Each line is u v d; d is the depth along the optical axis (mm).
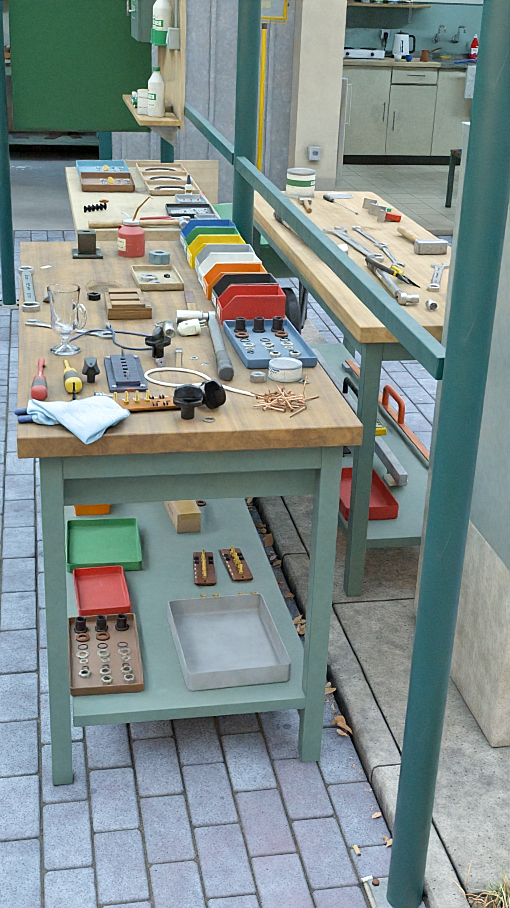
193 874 2302
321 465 2334
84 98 5617
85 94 5611
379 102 10194
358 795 2540
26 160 9932
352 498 3149
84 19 5474
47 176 9274
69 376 2384
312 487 2401
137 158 7452
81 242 3424
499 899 2220
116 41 5540
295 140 7387
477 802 2473
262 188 3201
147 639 2753
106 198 4171
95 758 2619
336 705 2842
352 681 2871
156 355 2607
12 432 4356
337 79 7269
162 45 4837
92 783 2541
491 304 1748
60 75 5554
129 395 2384
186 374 2517
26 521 3688
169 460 2265
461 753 2627
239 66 3517
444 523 1890
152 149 7427
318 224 3998
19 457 2172
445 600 1947
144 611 2870
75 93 5600
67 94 5595
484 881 2261
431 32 10605
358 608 3197
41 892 2249
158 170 4725
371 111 10212
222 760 2635
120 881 2276
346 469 3527
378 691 2835
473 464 1859
